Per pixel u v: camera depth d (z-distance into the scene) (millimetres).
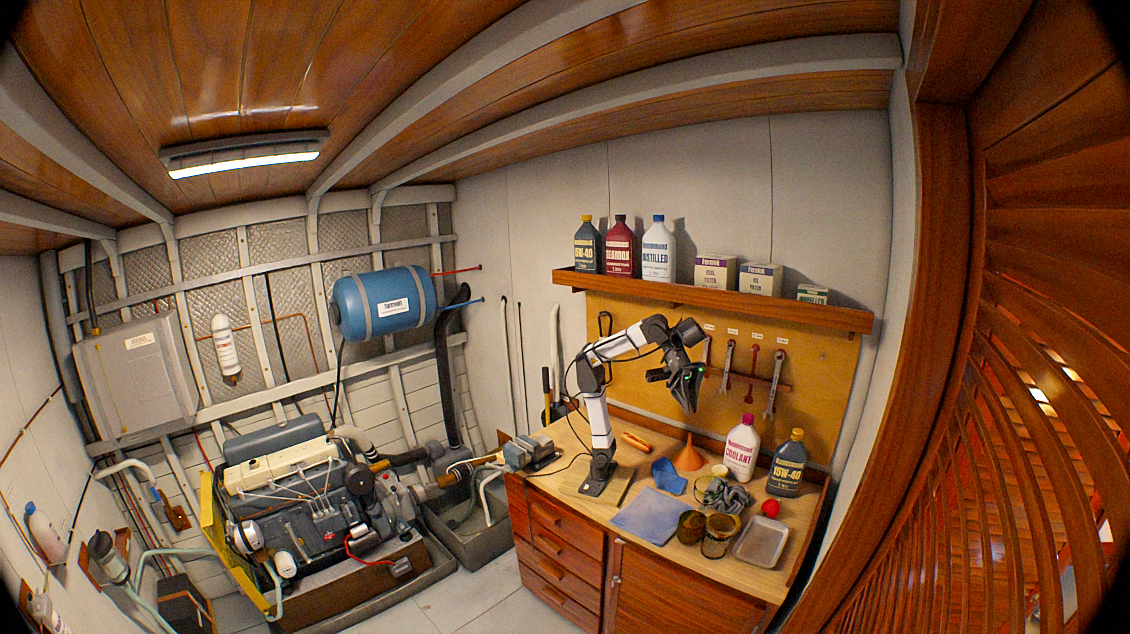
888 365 584
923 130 306
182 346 1144
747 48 516
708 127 1099
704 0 390
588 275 1353
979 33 105
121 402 813
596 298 1579
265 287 1519
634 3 347
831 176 871
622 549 1026
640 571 993
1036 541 60
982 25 93
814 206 931
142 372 902
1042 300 118
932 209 327
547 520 1271
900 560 303
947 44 149
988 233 245
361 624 1298
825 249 936
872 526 436
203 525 839
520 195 1784
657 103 912
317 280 1684
